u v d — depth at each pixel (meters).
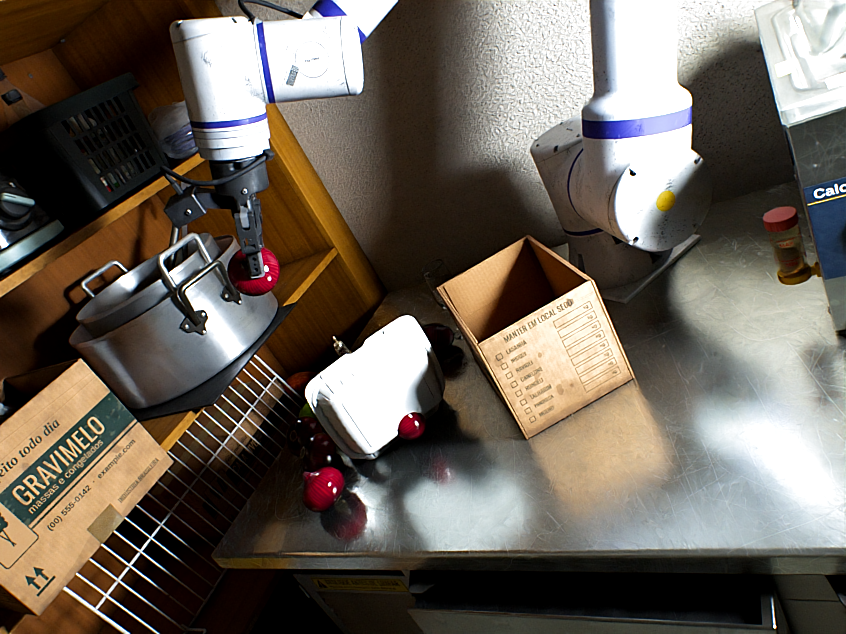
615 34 0.864
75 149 1.175
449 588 0.882
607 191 0.929
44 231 1.097
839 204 0.727
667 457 0.806
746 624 0.653
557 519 0.807
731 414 0.814
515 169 1.501
